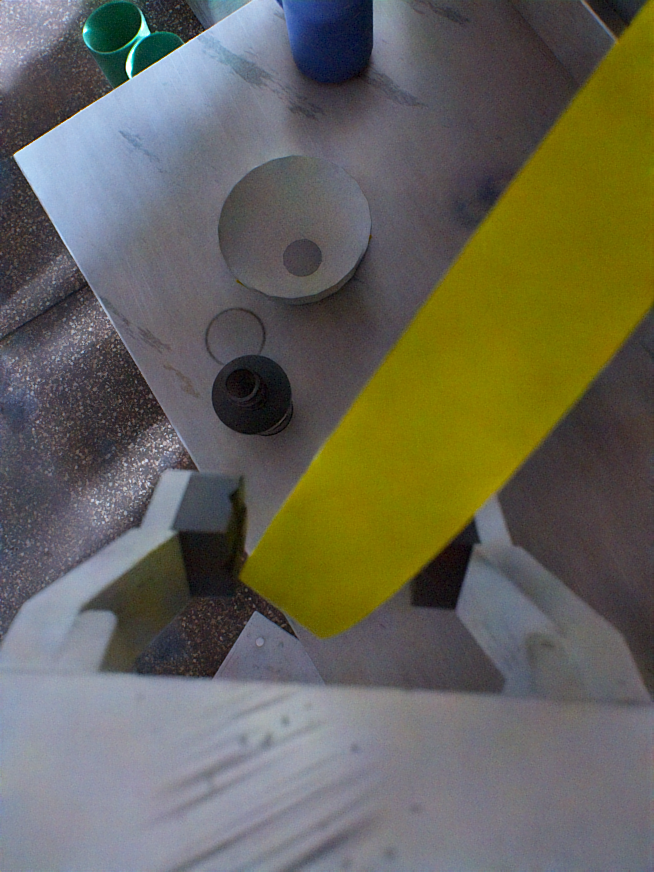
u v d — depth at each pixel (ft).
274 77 1.762
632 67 0.183
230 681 0.210
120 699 0.199
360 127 1.713
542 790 0.177
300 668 4.329
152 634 0.315
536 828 0.169
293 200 1.615
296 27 1.575
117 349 4.858
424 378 0.190
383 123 1.708
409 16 1.748
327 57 1.635
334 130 1.720
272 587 0.285
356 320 1.633
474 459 0.194
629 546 1.484
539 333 0.180
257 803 0.172
